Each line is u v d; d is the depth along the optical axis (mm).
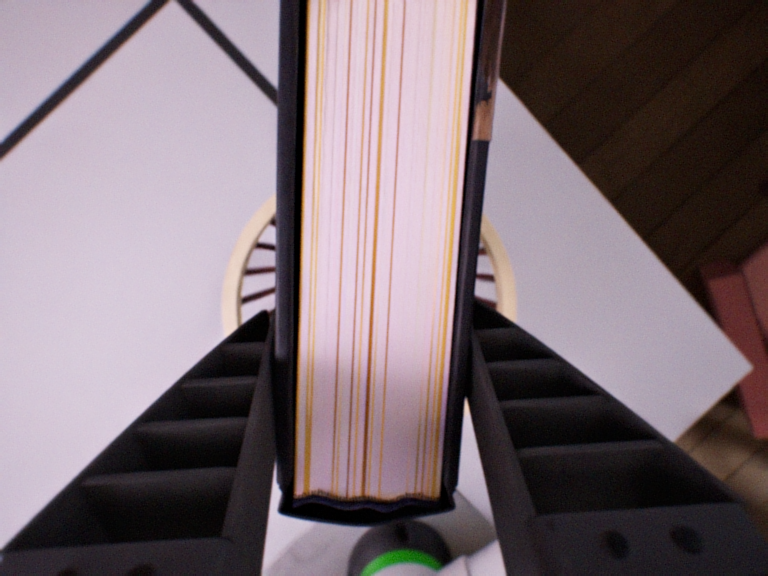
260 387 120
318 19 122
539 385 129
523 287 766
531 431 118
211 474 101
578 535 88
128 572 85
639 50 1496
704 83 1513
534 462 104
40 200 723
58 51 708
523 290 767
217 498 104
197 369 127
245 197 736
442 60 124
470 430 780
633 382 786
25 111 713
